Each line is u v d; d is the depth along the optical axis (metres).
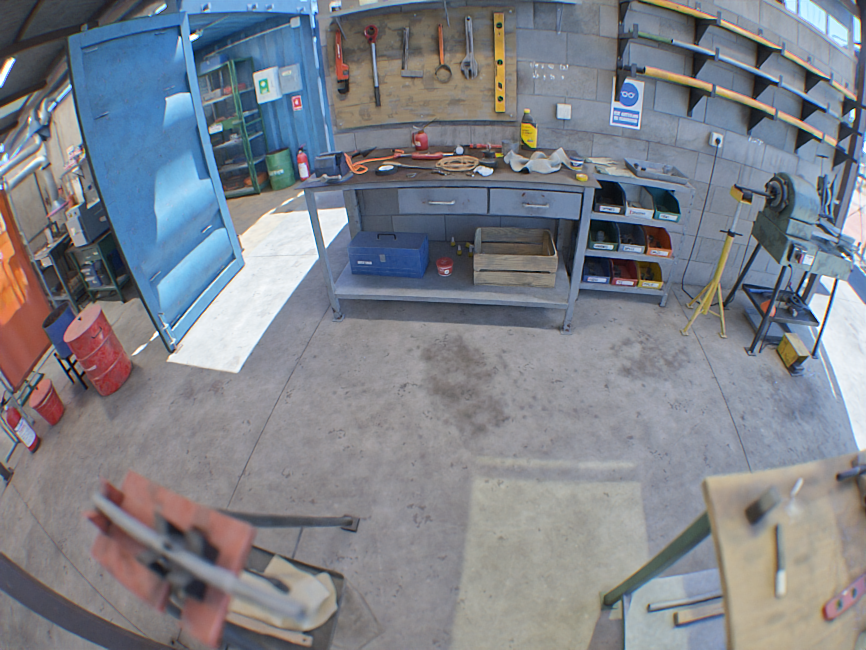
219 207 2.604
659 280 2.244
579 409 1.722
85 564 0.981
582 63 1.724
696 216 2.143
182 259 2.285
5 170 1.514
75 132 2.096
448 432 1.681
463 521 1.354
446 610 1.090
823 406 1.446
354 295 2.211
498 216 2.457
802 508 0.448
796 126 1.473
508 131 2.078
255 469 1.539
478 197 1.717
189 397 1.882
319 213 3.805
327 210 3.848
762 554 0.417
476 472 1.517
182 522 0.468
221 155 4.659
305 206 4.033
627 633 0.802
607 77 1.741
